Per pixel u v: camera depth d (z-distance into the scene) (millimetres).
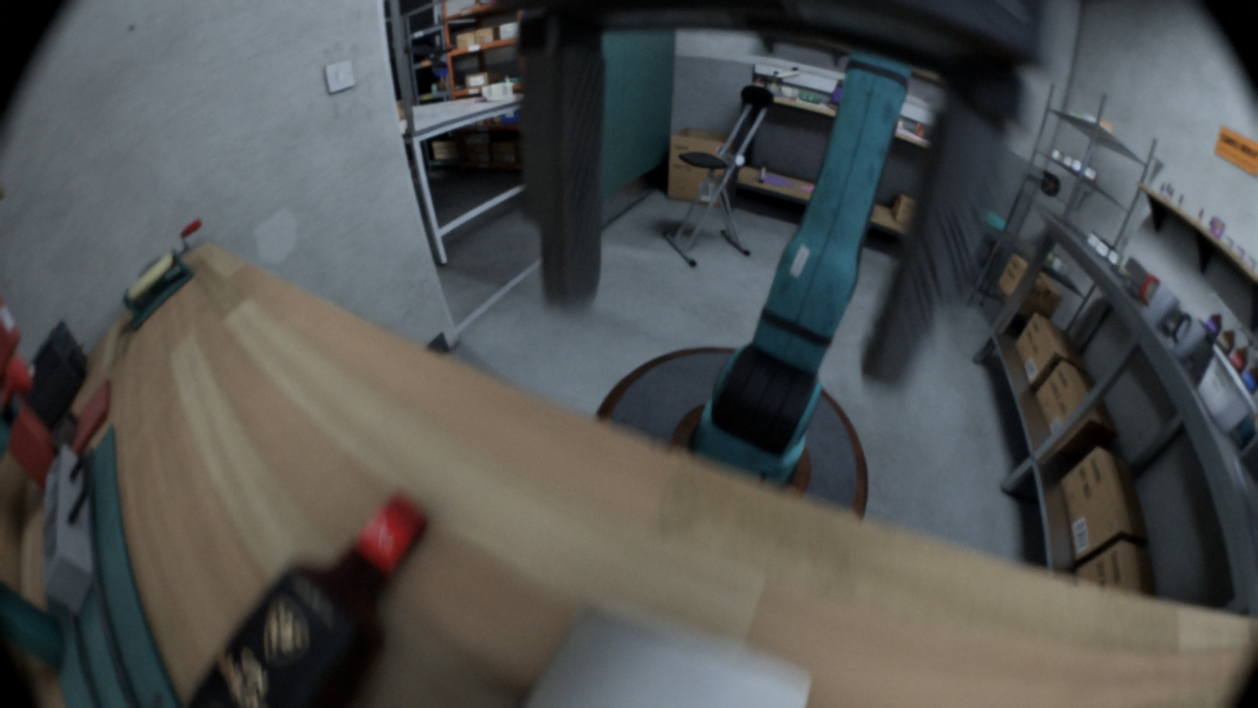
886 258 2325
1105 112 691
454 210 2669
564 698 68
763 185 2365
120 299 320
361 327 253
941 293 67
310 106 627
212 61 303
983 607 119
